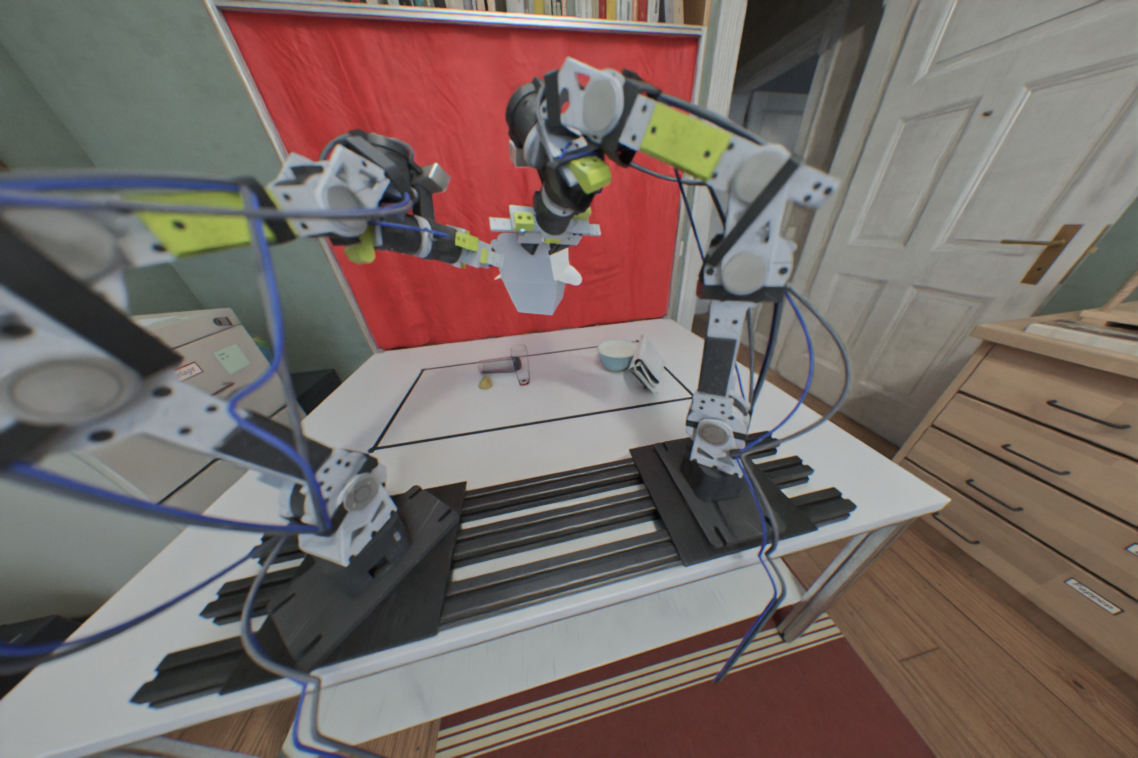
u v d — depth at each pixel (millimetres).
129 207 149
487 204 1022
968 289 1224
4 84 878
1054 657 824
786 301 2146
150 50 944
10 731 306
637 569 392
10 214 140
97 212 167
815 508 447
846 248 1670
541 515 458
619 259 1229
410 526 435
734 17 1171
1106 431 711
